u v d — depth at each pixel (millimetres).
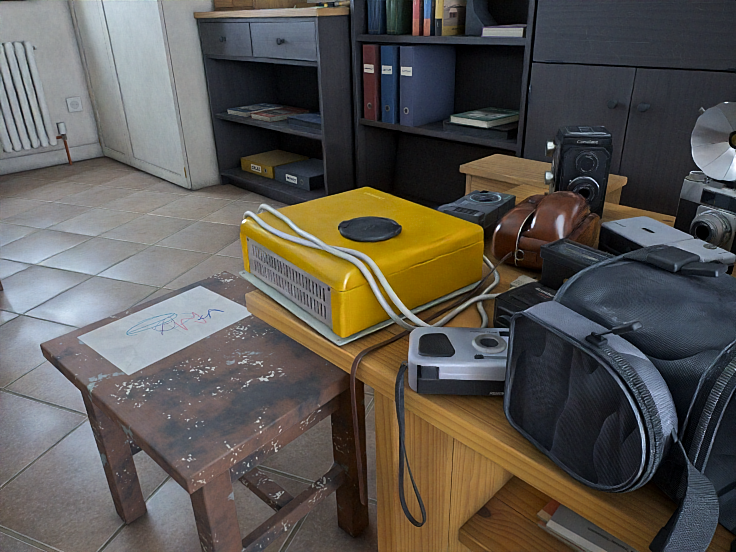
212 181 3072
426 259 734
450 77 2216
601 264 527
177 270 2081
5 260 2216
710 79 1366
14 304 1874
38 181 3263
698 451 407
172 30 2690
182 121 2856
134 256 2213
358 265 668
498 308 681
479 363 573
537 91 1700
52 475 1171
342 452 937
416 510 767
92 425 973
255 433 703
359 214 840
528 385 501
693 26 1357
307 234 737
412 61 2052
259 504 1086
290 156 3024
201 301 1025
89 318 1772
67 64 3496
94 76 3477
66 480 1157
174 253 2229
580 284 513
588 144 994
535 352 483
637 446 407
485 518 894
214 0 2736
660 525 444
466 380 581
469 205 990
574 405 454
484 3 1915
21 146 3370
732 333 418
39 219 2651
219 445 685
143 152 3292
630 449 414
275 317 781
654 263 507
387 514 741
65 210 2762
